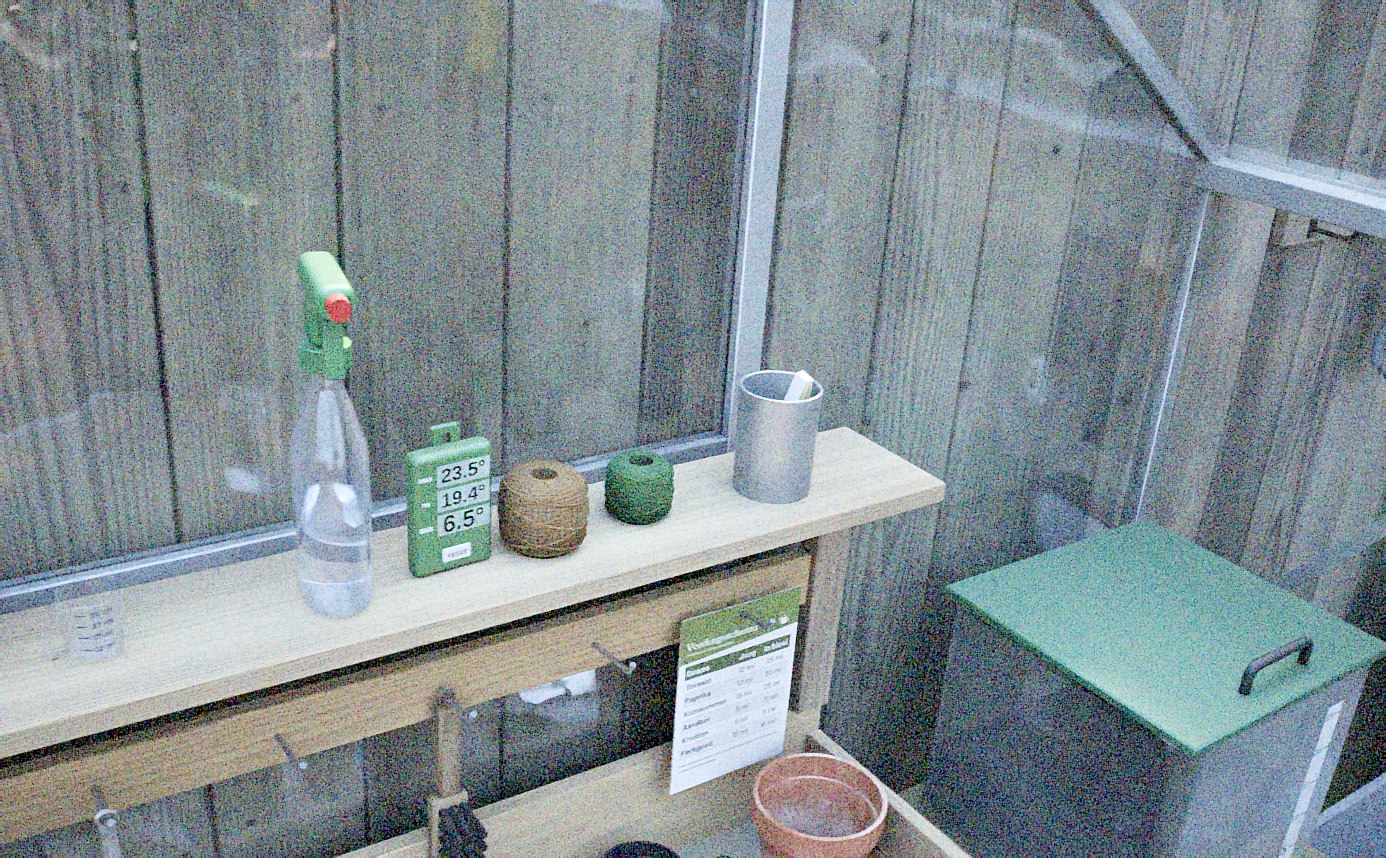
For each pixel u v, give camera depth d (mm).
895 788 1773
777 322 1334
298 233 1019
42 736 820
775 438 1148
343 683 1100
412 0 999
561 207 1143
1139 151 1561
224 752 1052
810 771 1397
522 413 1201
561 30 1080
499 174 1097
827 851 1270
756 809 1312
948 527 1619
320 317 841
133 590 971
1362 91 1795
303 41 965
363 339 1084
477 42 1042
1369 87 1802
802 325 1355
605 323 1216
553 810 1293
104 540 1020
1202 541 2001
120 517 1021
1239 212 1729
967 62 1348
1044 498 1714
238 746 1058
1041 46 1400
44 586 958
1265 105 1675
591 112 1125
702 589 1291
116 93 904
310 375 1070
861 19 1250
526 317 1166
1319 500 2182
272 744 1076
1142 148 1563
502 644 1175
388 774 1269
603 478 1221
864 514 1188
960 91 1358
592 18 1091
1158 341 1692
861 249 1362
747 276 1225
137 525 1032
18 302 918
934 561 1630
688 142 1192
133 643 907
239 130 963
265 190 991
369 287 1069
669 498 1121
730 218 1251
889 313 1420
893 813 1363
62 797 984
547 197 1132
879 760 1725
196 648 907
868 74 1280
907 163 1353
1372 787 1985
